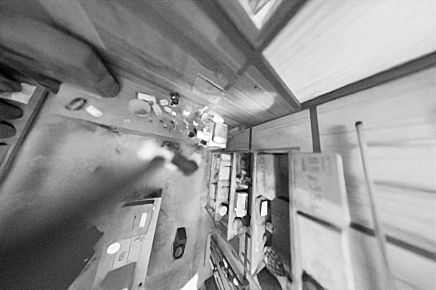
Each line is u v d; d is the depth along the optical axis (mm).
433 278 469
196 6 426
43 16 519
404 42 520
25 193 958
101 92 723
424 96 557
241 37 513
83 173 1175
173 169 499
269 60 684
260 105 1091
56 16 510
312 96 969
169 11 450
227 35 511
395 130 613
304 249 623
